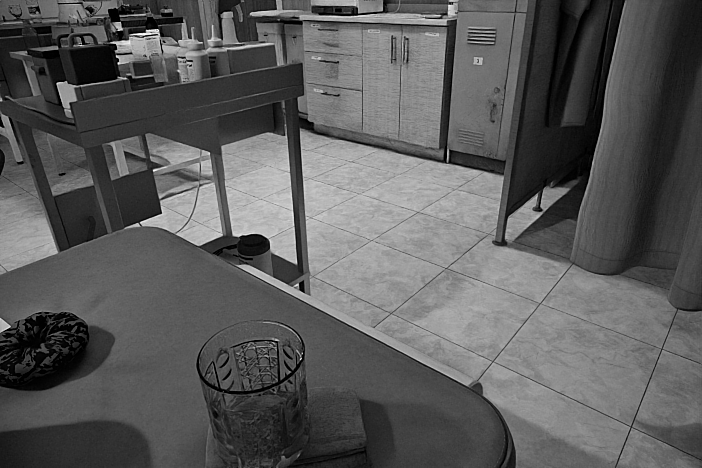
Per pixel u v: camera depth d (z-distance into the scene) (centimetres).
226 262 73.6
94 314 61.1
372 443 43.3
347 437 40.8
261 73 128.8
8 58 409.3
